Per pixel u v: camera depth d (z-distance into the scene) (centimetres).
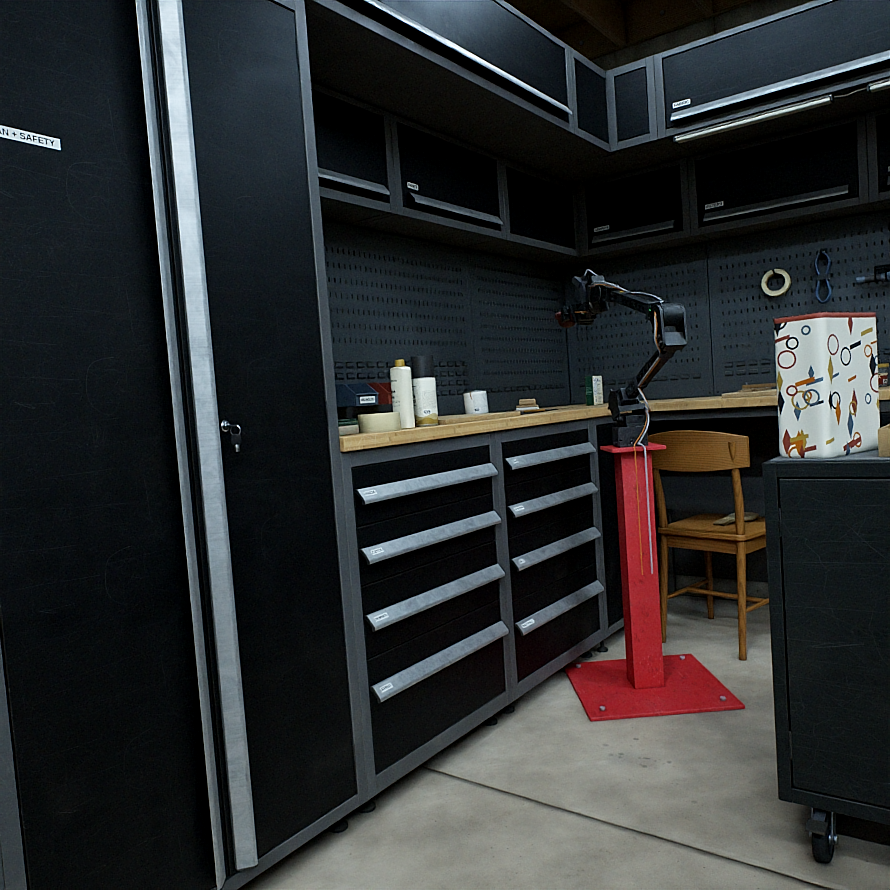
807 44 261.3
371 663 187.6
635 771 202.1
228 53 157.4
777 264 321.5
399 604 195.2
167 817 142.2
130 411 138.2
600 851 168.3
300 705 168.9
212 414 149.1
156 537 141.7
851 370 156.3
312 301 174.6
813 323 151.4
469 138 279.2
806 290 315.7
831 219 308.0
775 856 162.2
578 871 161.9
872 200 281.9
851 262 305.0
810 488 151.5
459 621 217.4
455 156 276.7
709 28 337.0
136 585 138.3
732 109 277.7
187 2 149.8
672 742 217.0
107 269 135.3
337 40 197.4
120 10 138.4
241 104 159.8
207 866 148.9
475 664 223.2
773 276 322.9
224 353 154.9
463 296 312.1
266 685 161.5
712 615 326.5
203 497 149.3
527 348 352.1
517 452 244.7
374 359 267.8
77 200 131.2
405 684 193.5
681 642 300.0
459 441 219.2
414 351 285.8
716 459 274.8
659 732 223.8
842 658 150.8
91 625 131.5
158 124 144.1
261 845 159.5
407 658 198.6
